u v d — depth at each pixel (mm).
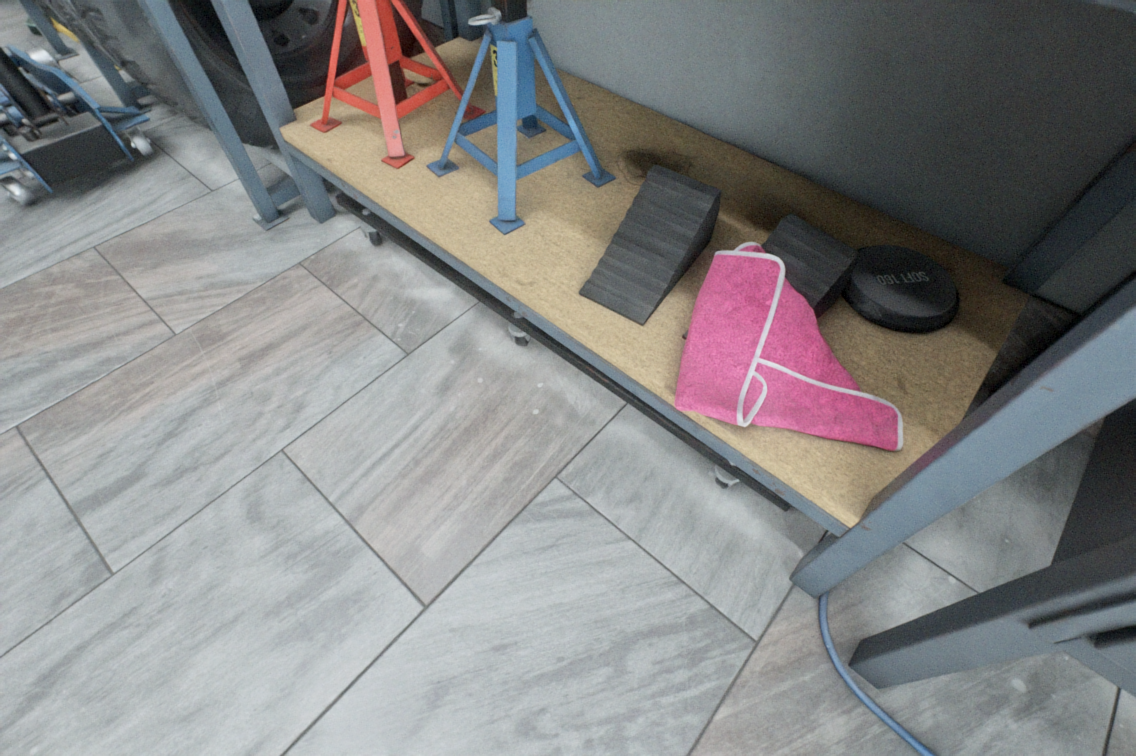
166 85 928
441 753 617
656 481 815
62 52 1538
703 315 675
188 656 672
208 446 840
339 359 940
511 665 669
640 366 670
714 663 673
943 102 730
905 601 719
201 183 1225
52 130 1128
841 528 581
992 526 780
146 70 901
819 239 661
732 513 787
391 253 1097
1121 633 368
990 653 476
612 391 819
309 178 1067
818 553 648
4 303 1006
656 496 801
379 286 1043
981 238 800
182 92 948
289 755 615
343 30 1138
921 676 573
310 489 800
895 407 623
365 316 998
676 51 938
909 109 761
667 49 947
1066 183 699
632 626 697
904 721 641
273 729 629
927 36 700
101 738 624
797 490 598
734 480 746
